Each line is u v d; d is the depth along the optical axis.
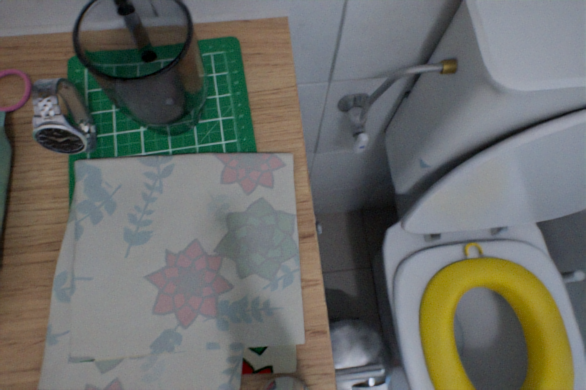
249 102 0.391
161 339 0.322
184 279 0.334
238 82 0.394
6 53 0.399
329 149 0.793
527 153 0.470
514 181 0.555
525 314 0.796
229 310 0.330
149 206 0.350
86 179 0.349
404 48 0.508
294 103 0.393
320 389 0.318
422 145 0.544
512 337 0.908
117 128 0.376
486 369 0.942
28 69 0.394
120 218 0.346
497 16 0.377
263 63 0.405
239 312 0.329
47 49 0.402
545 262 0.828
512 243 0.838
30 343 0.322
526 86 0.359
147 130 0.376
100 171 0.352
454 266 0.803
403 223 0.697
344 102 0.607
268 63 0.405
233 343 0.322
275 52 0.409
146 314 0.326
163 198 0.353
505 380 0.894
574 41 0.371
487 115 0.418
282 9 0.420
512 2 0.382
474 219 0.717
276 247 0.345
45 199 0.357
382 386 0.502
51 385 0.308
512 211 0.697
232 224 0.348
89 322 0.322
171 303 0.329
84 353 0.315
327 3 0.420
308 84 0.564
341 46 0.490
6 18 0.391
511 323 0.911
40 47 0.402
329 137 0.739
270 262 0.341
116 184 0.353
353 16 0.442
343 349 0.905
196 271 0.335
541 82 0.358
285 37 0.415
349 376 0.453
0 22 0.395
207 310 0.329
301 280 0.343
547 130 0.426
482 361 0.960
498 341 0.938
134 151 0.370
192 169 0.357
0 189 0.338
